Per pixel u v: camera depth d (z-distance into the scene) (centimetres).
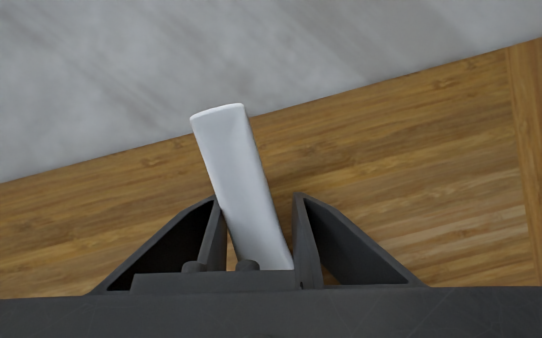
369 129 13.4
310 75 13.2
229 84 13.2
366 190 13.8
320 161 13.6
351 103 13.2
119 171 13.4
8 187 13.4
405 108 13.3
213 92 13.2
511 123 13.5
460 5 12.9
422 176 13.8
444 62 13.3
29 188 13.4
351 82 13.3
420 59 13.2
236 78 13.2
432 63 13.3
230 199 10.4
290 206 13.9
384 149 13.6
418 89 13.2
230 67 13.1
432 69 13.1
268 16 12.8
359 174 13.7
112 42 12.8
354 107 13.2
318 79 13.3
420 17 13.0
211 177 10.1
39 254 13.9
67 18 12.6
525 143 13.7
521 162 13.8
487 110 13.4
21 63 12.8
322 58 13.1
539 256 14.6
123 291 8.5
